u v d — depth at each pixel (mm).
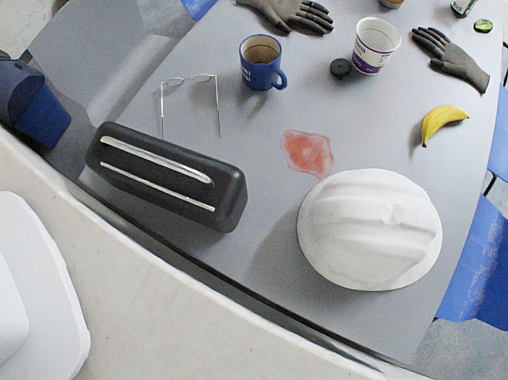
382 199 500
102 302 213
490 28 768
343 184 530
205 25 756
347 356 639
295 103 695
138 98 699
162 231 621
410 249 485
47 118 1297
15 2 1299
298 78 712
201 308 214
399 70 724
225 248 613
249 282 596
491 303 777
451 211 632
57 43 770
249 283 596
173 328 210
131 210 631
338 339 1235
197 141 670
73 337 191
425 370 1180
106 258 222
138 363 202
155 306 214
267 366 203
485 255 888
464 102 706
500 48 771
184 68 720
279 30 751
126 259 222
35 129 1248
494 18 811
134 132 511
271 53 675
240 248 613
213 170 490
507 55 1666
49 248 209
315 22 738
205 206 469
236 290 1060
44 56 747
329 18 742
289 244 616
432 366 1183
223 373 202
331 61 726
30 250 206
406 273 580
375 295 589
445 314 836
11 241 206
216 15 766
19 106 1069
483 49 763
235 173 492
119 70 1039
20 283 197
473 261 892
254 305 819
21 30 1426
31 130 1225
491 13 817
